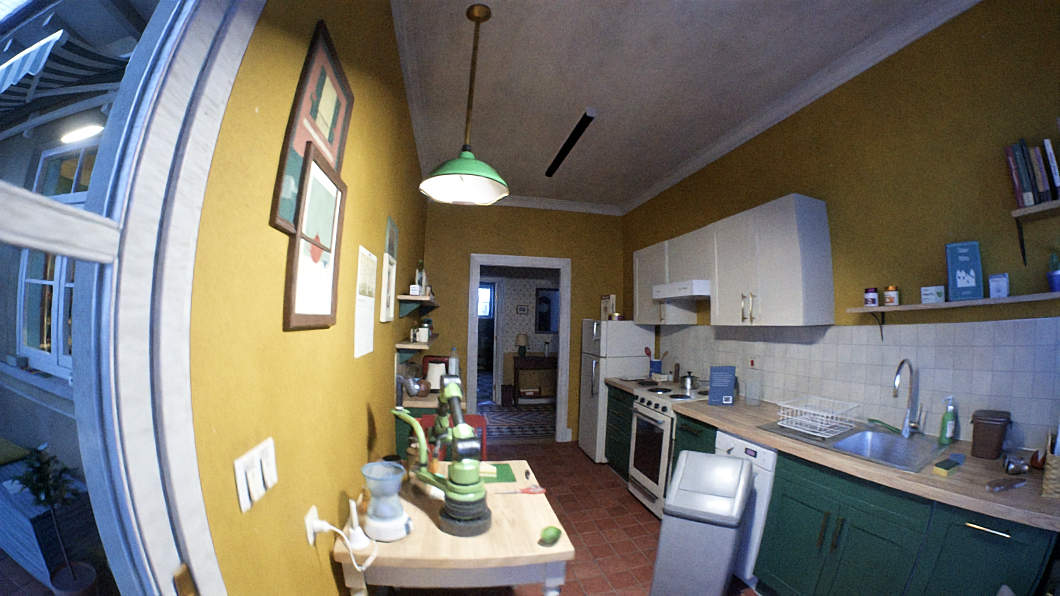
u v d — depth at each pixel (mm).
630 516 2303
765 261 1830
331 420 989
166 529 261
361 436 1336
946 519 485
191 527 297
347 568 823
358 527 889
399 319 2408
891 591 563
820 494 1041
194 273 392
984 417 570
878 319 1295
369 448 1460
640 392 2664
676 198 3299
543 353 6237
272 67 524
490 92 2164
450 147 2969
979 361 718
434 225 4127
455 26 1558
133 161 256
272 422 616
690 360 2969
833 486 993
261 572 455
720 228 2236
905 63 980
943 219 928
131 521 213
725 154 2560
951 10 616
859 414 1326
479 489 1051
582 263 4378
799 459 1197
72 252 184
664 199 3519
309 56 650
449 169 1215
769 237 1799
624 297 4391
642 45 1630
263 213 586
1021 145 443
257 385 569
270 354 630
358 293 1314
